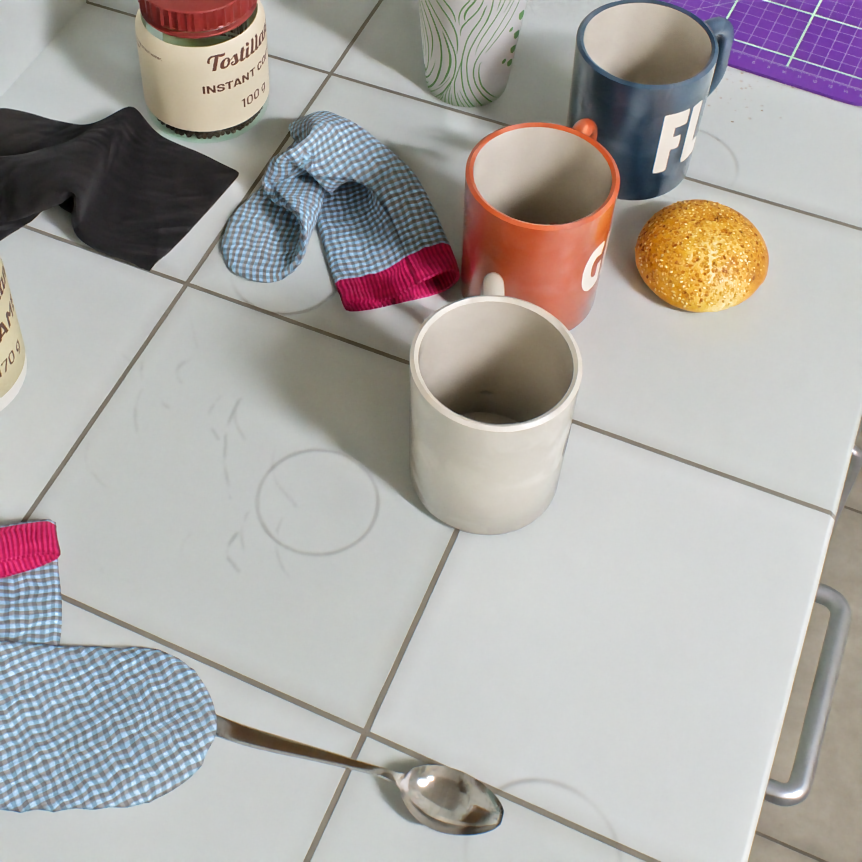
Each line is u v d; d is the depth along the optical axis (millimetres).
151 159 913
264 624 699
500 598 705
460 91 936
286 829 632
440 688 675
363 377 799
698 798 637
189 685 673
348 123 874
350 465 760
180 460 765
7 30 949
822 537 723
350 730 662
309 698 673
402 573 716
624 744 654
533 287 776
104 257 866
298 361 808
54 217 889
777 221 870
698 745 653
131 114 921
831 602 808
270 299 839
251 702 673
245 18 878
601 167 784
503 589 708
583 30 850
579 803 636
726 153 911
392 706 669
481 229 768
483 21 886
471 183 766
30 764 650
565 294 784
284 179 878
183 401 791
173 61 880
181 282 850
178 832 633
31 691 670
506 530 723
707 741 654
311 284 846
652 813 633
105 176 890
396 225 852
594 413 778
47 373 807
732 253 809
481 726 662
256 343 818
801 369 794
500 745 655
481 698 671
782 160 905
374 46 992
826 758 1467
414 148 922
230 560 724
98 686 675
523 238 750
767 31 986
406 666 683
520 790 641
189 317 832
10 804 639
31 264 863
